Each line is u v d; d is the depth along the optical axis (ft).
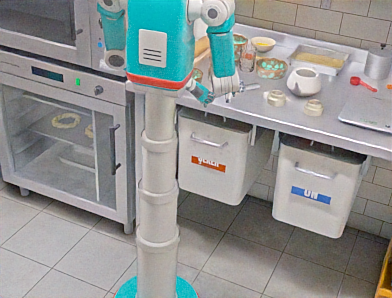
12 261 8.097
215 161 7.015
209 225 9.051
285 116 6.268
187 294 7.099
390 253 8.414
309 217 6.823
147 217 5.977
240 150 6.762
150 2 4.675
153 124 5.393
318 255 8.592
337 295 7.902
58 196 8.699
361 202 8.912
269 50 7.803
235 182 7.054
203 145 6.966
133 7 4.741
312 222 6.842
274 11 7.991
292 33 8.034
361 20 7.529
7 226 8.744
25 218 8.933
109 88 7.180
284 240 8.845
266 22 8.123
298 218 6.905
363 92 6.937
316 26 7.833
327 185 6.468
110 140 7.348
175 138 5.572
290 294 7.862
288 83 6.740
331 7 7.616
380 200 8.746
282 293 7.869
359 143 5.876
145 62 4.968
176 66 4.914
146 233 6.112
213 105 6.438
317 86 6.648
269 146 8.003
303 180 6.579
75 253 8.312
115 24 5.186
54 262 8.127
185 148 7.120
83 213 9.125
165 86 5.043
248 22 8.245
